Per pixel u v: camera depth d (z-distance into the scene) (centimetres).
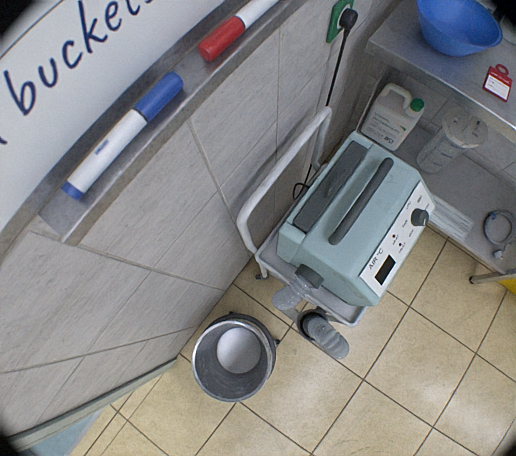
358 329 134.3
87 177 21.5
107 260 38.7
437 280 138.5
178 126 24.3
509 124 59.2
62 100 18.5
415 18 67.5
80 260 33.6
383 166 55.5
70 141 21.1
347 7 51.0
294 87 57.5
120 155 23.4
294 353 132.6
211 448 123.0
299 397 127.7
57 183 22.6
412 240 62.7
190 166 42.6
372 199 59.6
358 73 97.3
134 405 128.4
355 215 53.2
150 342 81.5
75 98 19.3
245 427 125.0
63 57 16.6
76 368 49.4
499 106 60.2
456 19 64.9
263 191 59.9
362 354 131.4
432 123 126.9
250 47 25.7
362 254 56.8
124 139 22.4
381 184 60.3
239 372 121.6
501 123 60.4
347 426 123.7
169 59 24.7
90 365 54.0
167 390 129.9
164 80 23.0
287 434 123.7
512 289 132.2
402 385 127.1
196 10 23.2
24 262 25.9
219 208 63.7
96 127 22.7
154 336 81.9
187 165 41.7
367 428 123.0
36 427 46.4
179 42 24.3
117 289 46.0
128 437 124.7
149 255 48.7
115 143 22.0
